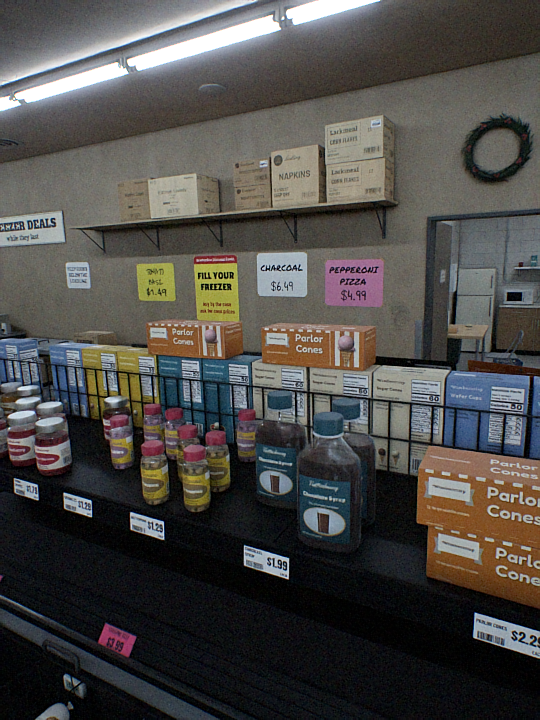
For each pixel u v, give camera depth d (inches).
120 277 229.23
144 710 37.91
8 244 263.22
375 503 32.78
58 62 133.56
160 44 121.43
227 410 43.75
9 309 274.57
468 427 33.88
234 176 177.48
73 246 240.31
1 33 116.39
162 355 46.25
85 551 48.92
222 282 202.19
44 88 142.86
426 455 25.32
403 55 135.86
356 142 151.56
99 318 241.27
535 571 22.25
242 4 106.73
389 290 169.56
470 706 31.23
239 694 36.15
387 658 34.46
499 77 142.16
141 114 180.91
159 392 47.54
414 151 157.06
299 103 172.13
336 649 35.86
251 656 37.38
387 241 166.66
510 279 352.24
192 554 46.89
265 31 111.40
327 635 36.69
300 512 27.82
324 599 40.06
